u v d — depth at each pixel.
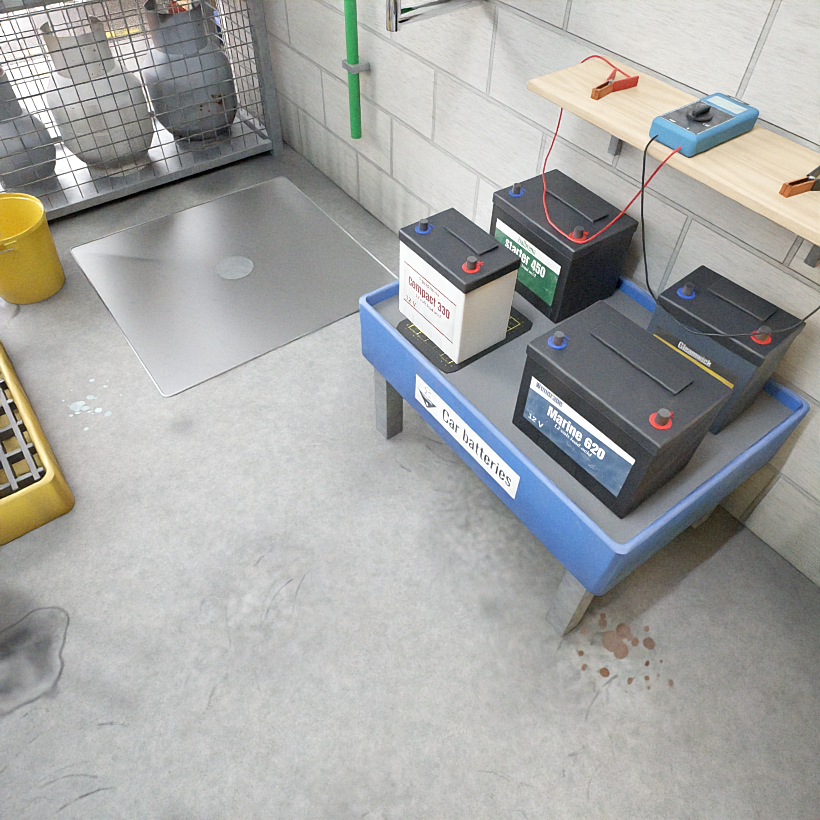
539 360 1.000
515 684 1.246
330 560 1.407
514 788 1.132
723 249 1.209
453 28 1.527
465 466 1.576
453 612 1.337
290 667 1.259
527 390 1.067
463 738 1.183
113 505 1.486
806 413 1.161
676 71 1.129
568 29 1.270
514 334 1.303
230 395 1.709
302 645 1.287
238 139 2.516
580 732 1.193
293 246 2.132
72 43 1.999
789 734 1.198
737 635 1.317
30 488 1.364
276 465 1.567
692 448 1.031
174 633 1.297
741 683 1.256
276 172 2.432
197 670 1.252
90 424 1.637
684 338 1.093
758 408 1.191
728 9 1.015
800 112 0.997
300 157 2.507
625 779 1.145
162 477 1.538
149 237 2.149
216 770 1.141
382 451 1.600
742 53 1.027
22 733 1.174
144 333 1.852
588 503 1.051
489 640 1.300
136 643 1.283
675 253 1.301
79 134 2.157
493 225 1.357
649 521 1.031
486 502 1.510
